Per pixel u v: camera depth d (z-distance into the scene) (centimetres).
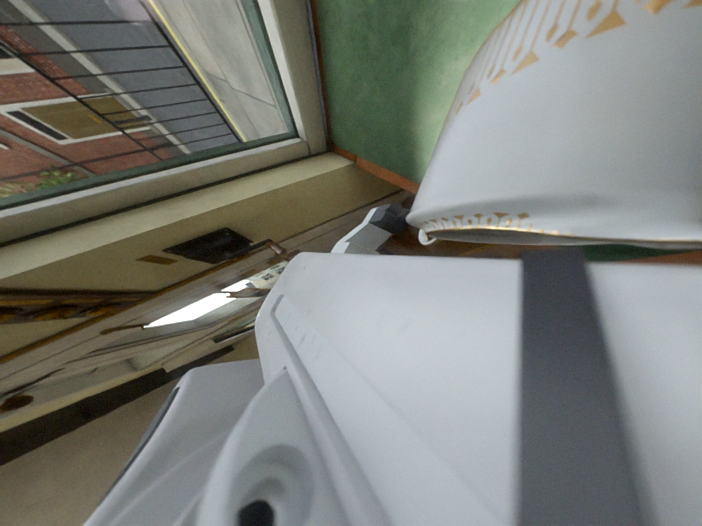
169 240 37.5
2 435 88.1
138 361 125.2
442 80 22.6
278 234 59.4
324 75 31.3
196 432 5.3
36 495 99.0
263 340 6.8
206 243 41.9
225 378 7.6
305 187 45.4
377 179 61.7
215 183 40.1
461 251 134.2
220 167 37.7
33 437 92.9
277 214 49.3
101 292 39.9
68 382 96.7
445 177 5.1
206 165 36.1
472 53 19.3
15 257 28.8
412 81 24.5
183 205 36.3
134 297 46.6
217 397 6.6
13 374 51.4
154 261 40.4
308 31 26.6
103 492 112.4
